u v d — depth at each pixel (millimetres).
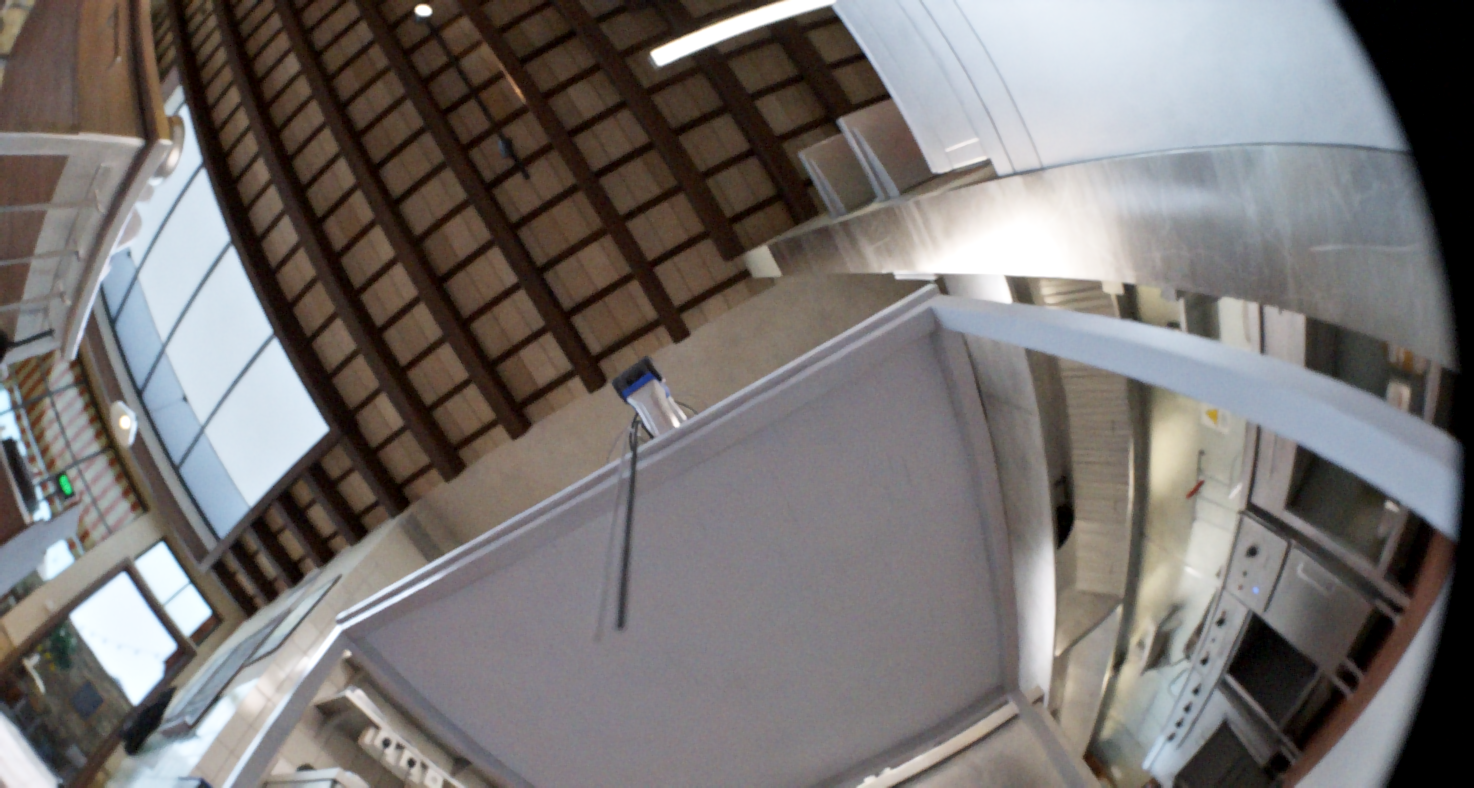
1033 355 2153
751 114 2060
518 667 733
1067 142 331
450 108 2140
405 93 2081
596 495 591
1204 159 156
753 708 773
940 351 551
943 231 698
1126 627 2342
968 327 453
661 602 685
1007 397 1974
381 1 1810
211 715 1149
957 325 475
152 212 2282
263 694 1215
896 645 734
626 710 769
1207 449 1261
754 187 2363
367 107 2107
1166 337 192
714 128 2249
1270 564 540
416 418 2572
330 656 626
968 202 582
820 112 2199
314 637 1613
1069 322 292
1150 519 1889
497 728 795
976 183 550
